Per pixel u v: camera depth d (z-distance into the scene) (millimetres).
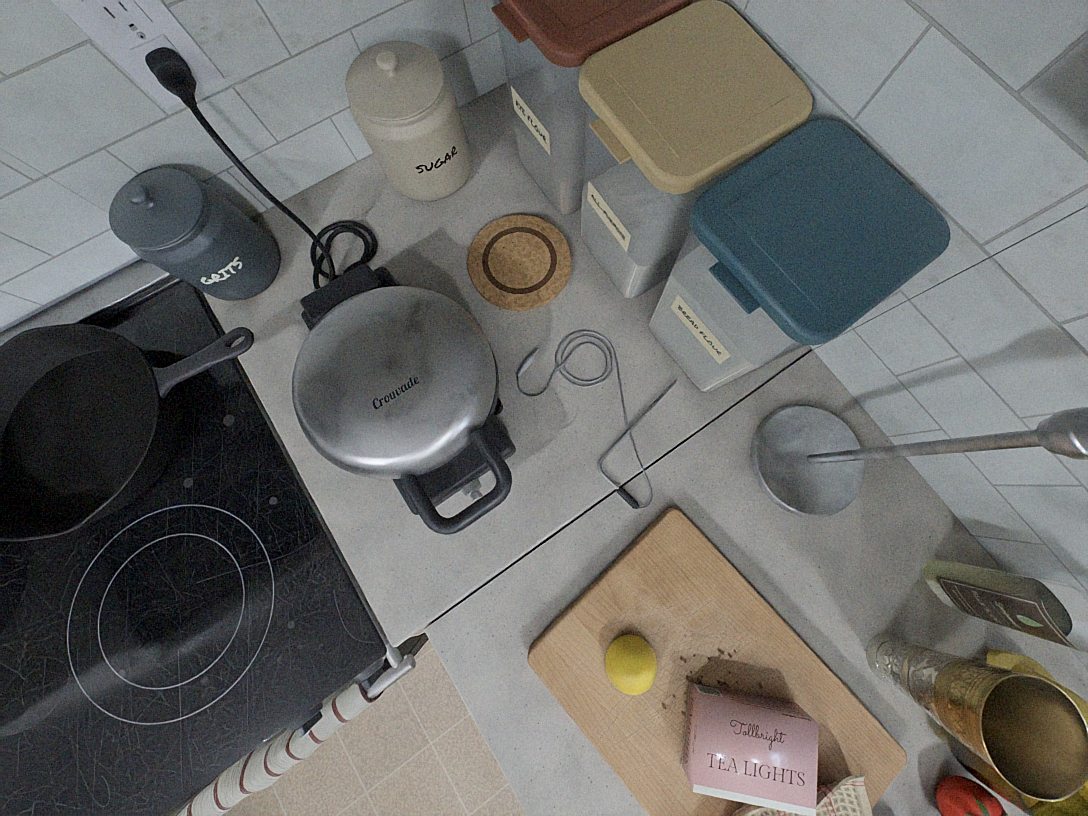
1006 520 439
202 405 515
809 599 474
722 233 310
